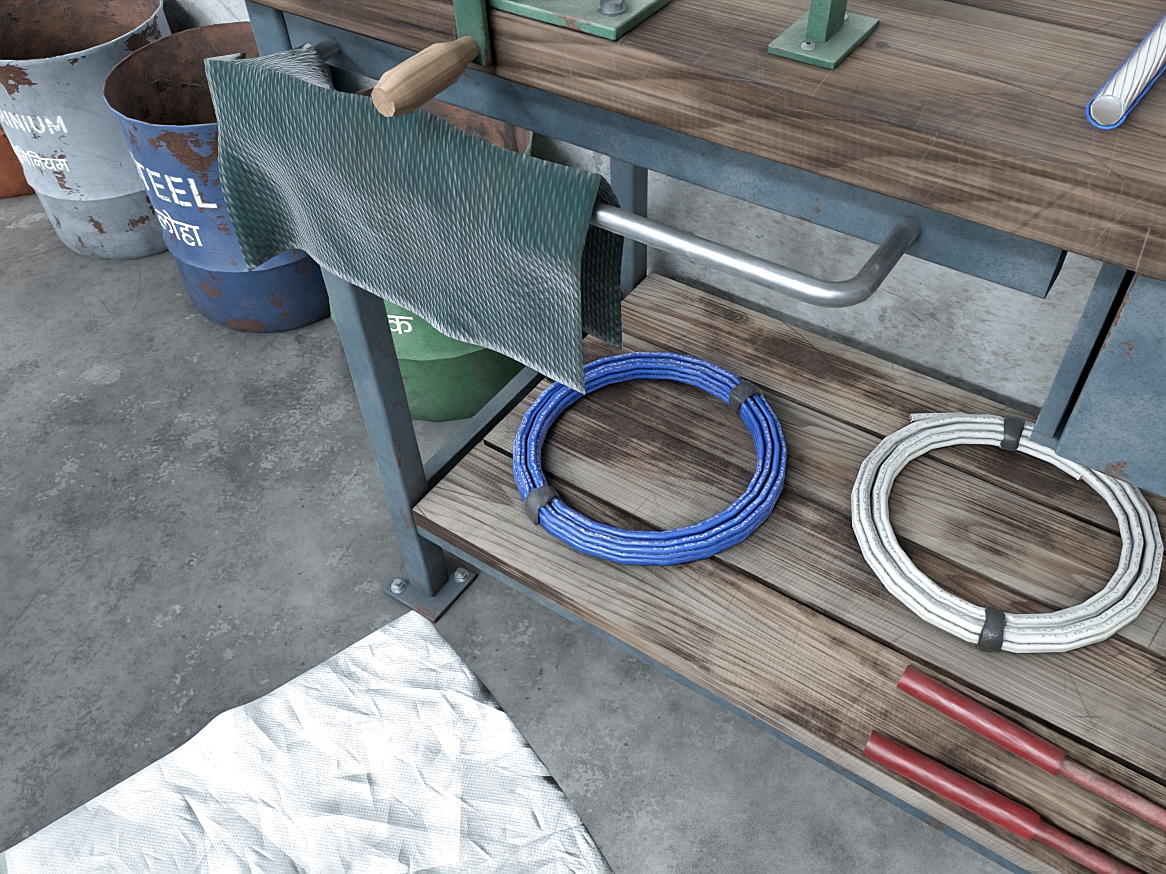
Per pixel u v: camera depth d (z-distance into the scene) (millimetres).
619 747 1176
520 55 612
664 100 571
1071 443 572
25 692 1259
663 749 1173
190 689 1253
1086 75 518
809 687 1000
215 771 1172
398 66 577
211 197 1517
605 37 568
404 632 1297
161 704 1240
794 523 1142
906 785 927
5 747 1209
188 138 1444
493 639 1285
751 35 565
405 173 634
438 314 705
